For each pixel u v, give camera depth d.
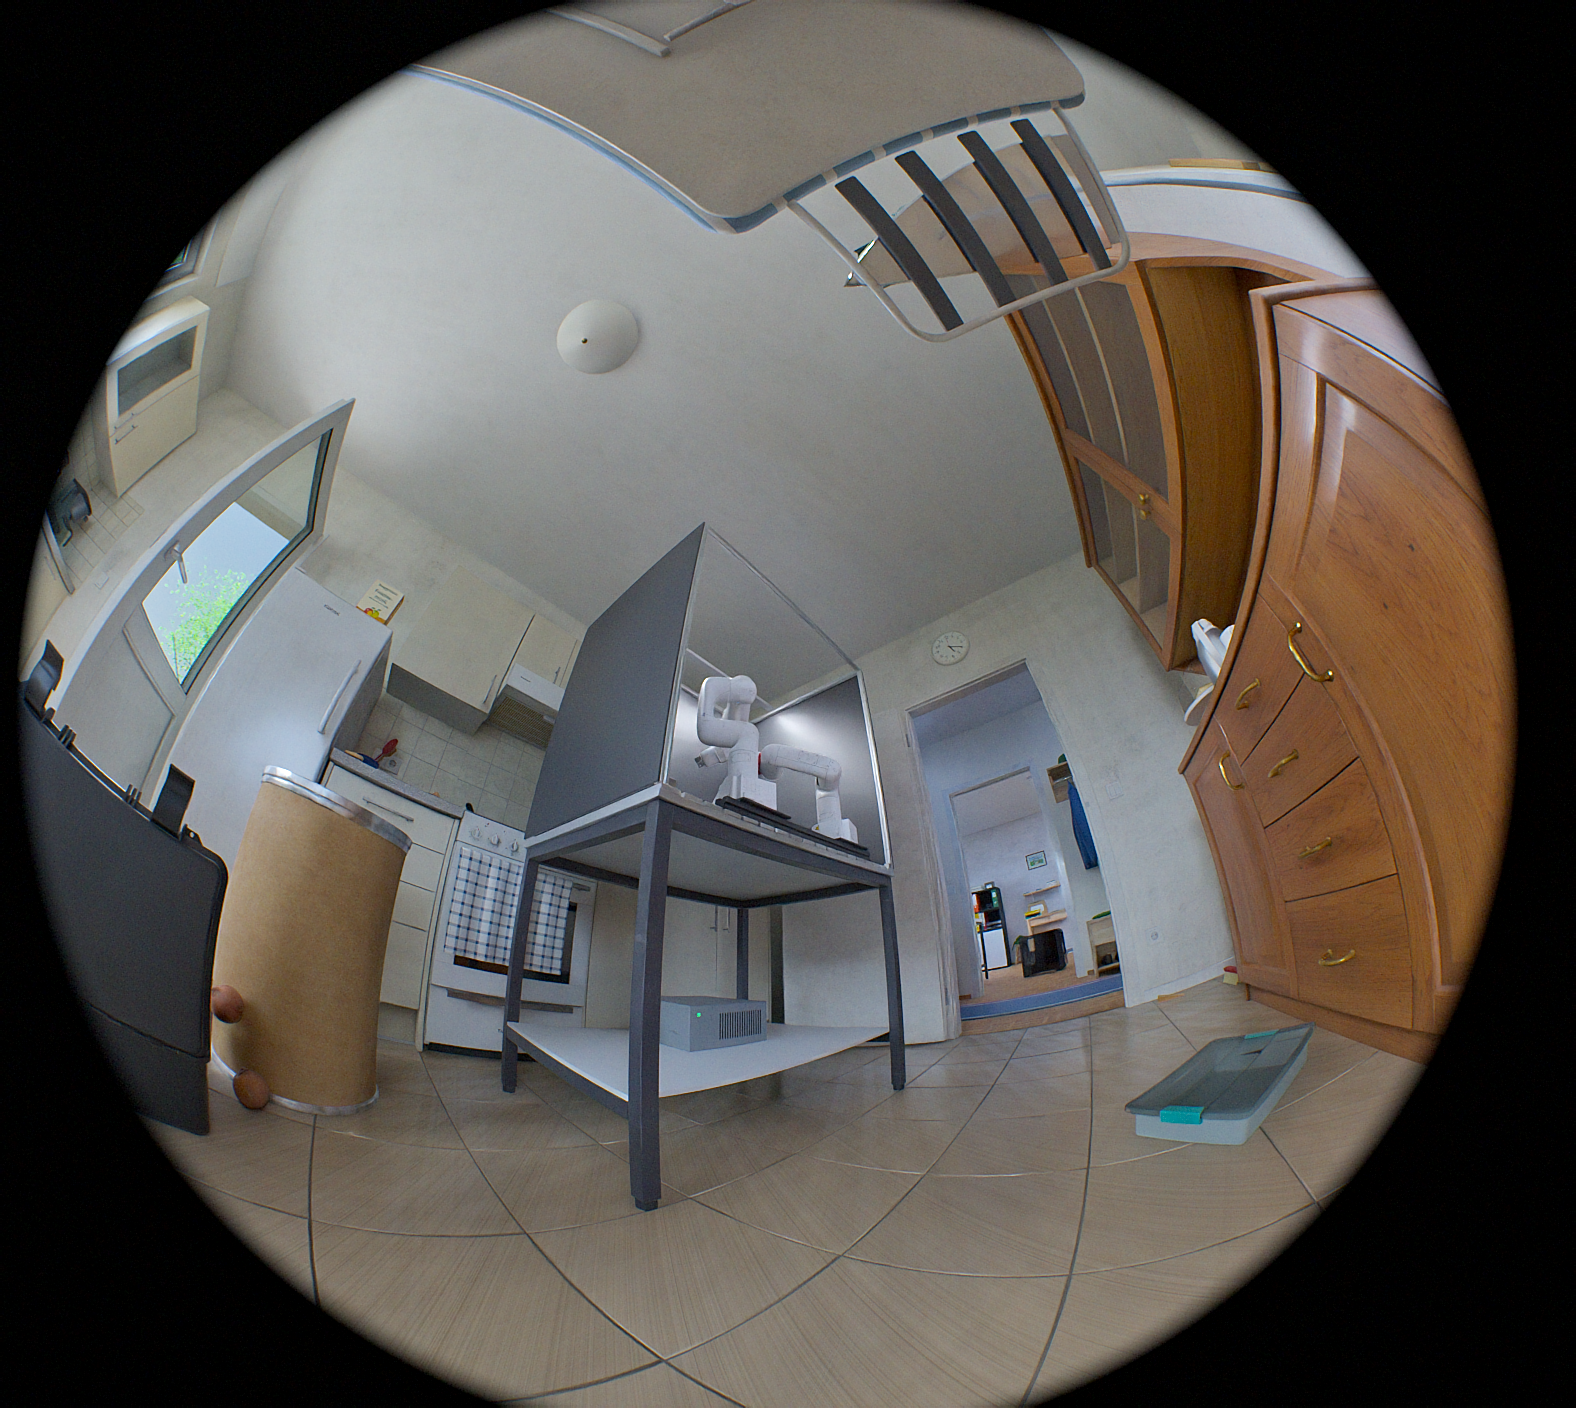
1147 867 1.301
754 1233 0.278
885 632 2.907
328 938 0.399
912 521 2.146
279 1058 0.186
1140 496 0.740
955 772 3.927
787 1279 0.170
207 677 0.666
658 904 0.656
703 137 0.080
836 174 0.113
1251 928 0.506
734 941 2.016
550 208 0.652
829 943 2.028
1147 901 1.233
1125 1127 0.308
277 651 0.736
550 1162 0.401
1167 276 0.196
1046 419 1.505
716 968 1.847
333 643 0.932
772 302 1.188
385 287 0.658
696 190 0.120
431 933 0.967
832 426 1.705
